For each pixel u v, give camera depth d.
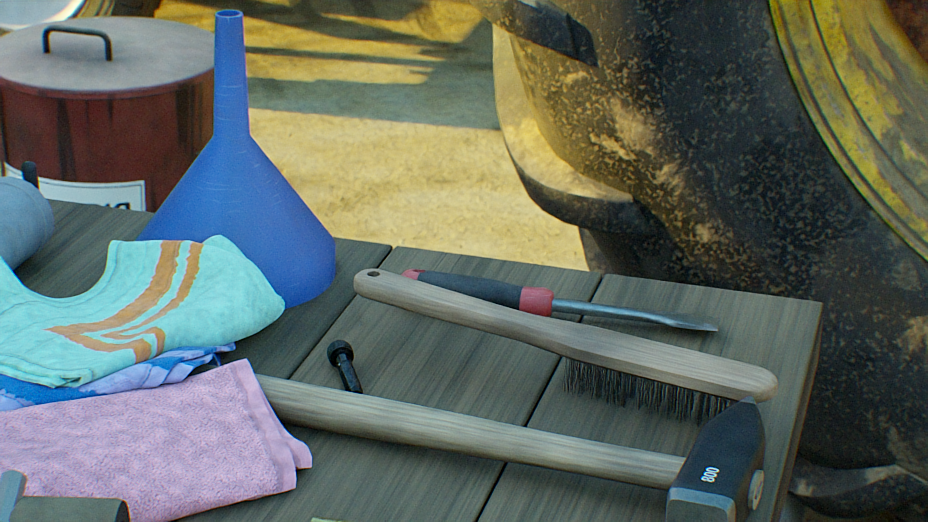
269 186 1.265
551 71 2.241
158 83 2.707
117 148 2.730
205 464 1.036
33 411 1.045
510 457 1.054
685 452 1.094
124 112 2.707
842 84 2.237
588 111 2.236
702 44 2.169
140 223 1.389
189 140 2.792
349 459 1.078
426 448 1.073
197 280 1.219
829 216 2.210
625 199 2.259
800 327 1.251
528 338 1.157
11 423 1.036
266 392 1.102
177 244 1.240
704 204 2.229
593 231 2.338
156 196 2.787
